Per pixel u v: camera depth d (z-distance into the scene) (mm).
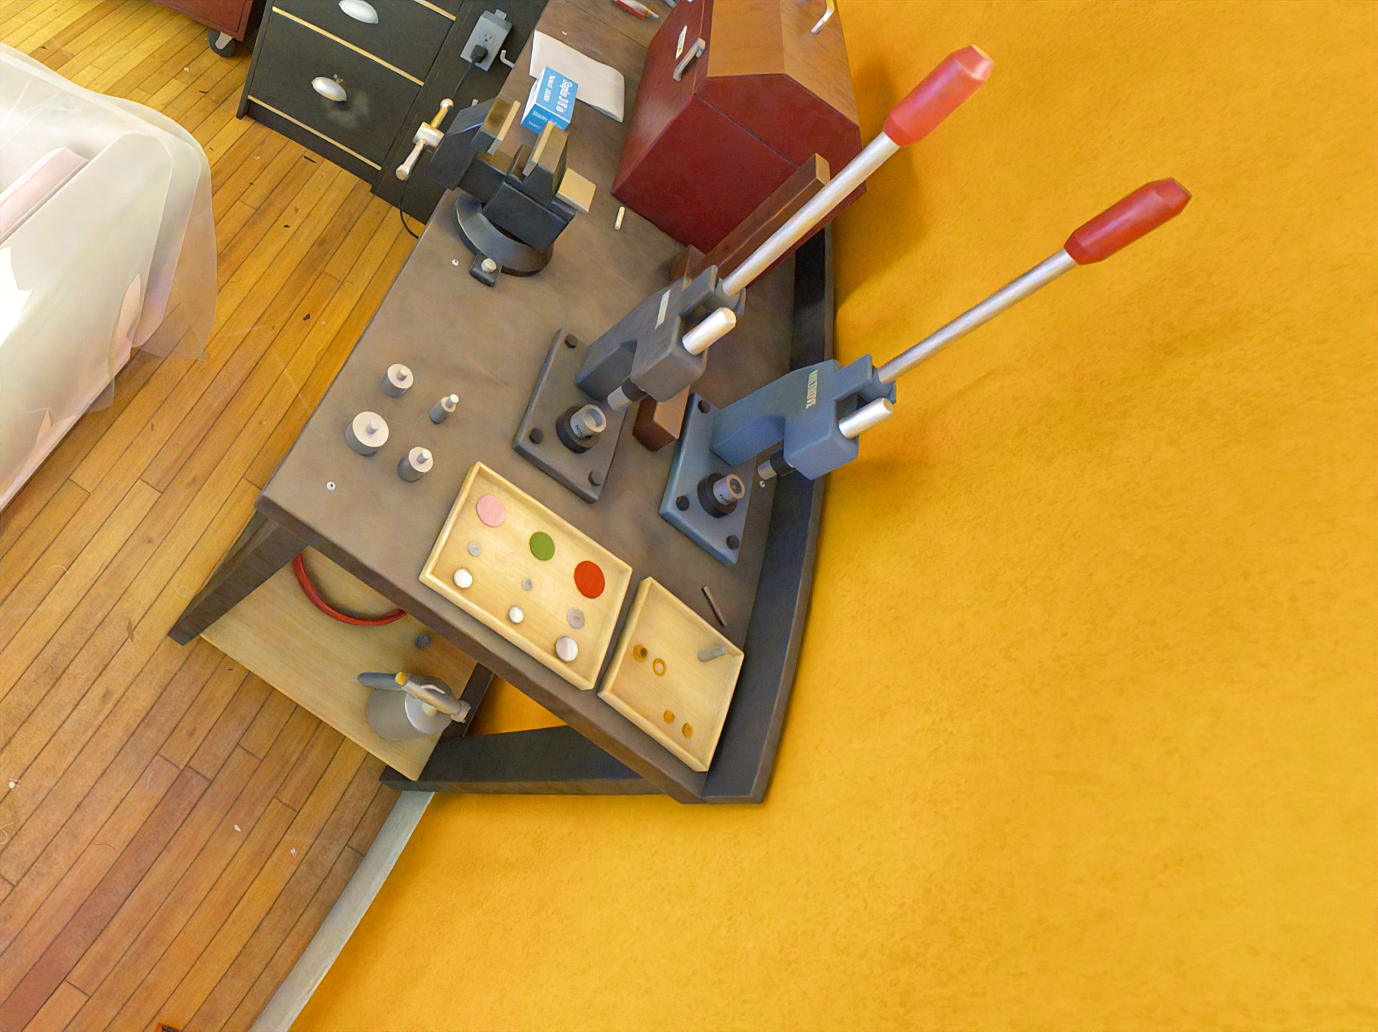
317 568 1296
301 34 1695
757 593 656
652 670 622
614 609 643
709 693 608
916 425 549
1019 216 492
